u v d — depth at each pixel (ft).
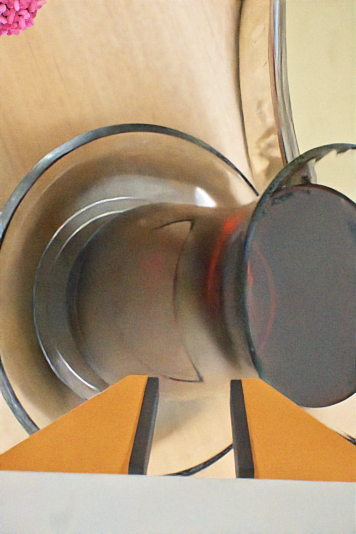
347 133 0.914
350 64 0.924
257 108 0.796
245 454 0.309
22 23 0.582
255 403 0.356
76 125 0.706
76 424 0.323
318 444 0.305
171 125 0.770
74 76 0.708
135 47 0.750
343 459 0.290
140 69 0.752
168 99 0.770
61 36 0.702
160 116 0.762
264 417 0.336
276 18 0.749
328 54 0.902
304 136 0.871
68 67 0.705
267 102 0.784
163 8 0.773
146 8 0.760
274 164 0.789
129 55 0.745
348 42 0.925
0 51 0.666
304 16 0.882
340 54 0.914
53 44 0.697
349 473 0.276
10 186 0.664
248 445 0.317
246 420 0.345
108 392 0.369
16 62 0.675
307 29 0.883
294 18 0.872
